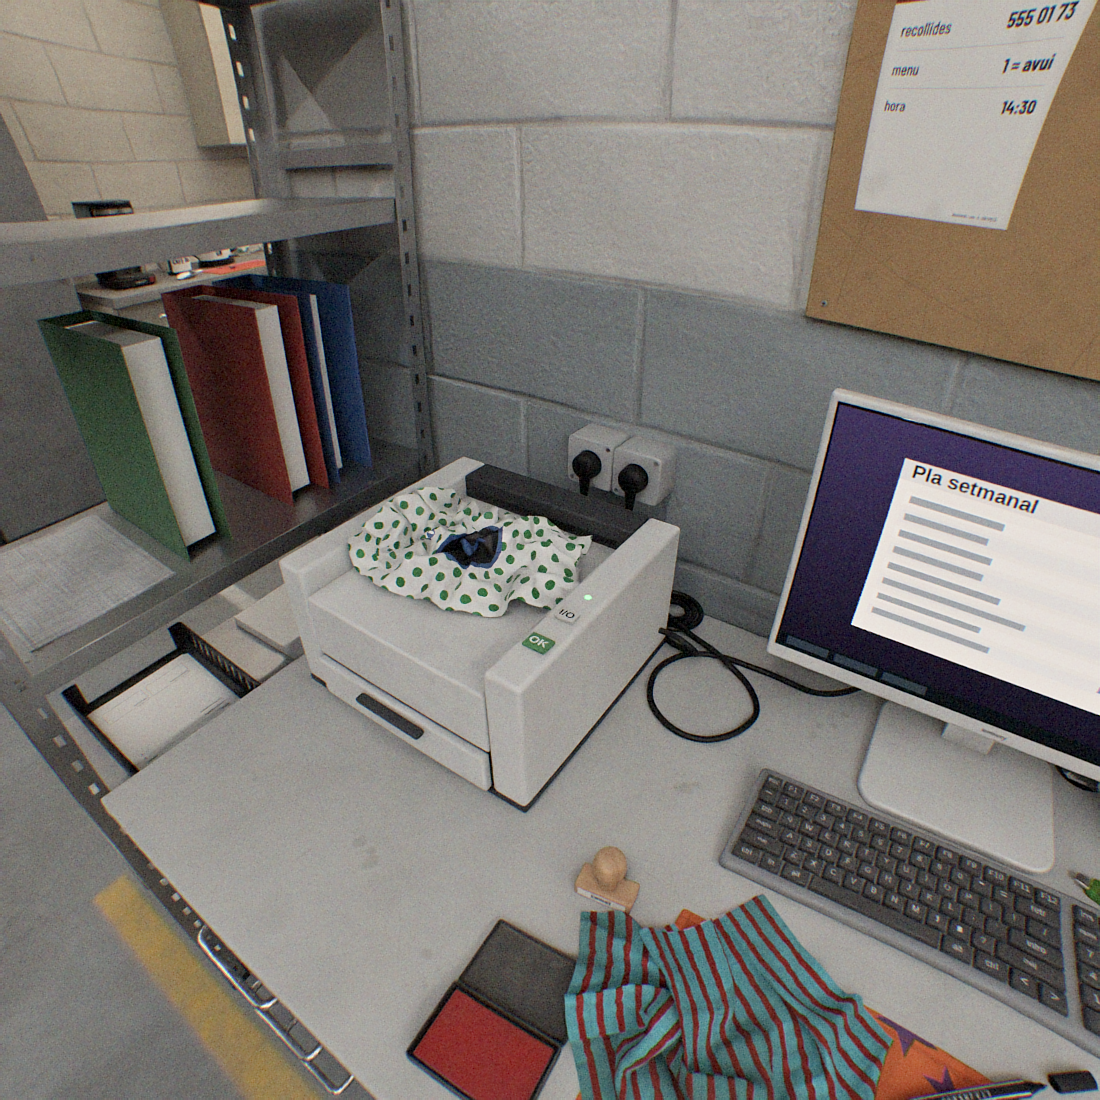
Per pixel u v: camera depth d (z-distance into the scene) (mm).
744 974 526
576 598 675
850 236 624
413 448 1207
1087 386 573
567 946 552
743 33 594
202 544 889
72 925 1184
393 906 579
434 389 1101
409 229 918
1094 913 541
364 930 557
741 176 669
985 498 535
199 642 1229
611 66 682
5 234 621
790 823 640
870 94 550
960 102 515
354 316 1129
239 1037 1037
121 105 2512
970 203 547
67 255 560
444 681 628
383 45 827
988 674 594
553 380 953
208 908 561
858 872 589
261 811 659
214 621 2036
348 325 963
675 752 750
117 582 801
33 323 2134
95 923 1189
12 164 1950
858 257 630
